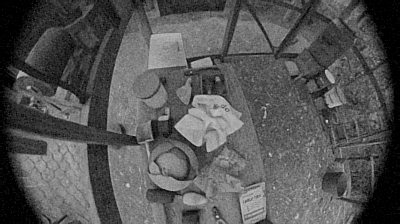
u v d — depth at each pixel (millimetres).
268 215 307
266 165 1082
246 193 304
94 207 151
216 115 408
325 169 975
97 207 157
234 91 501
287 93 1393
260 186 342
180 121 431
